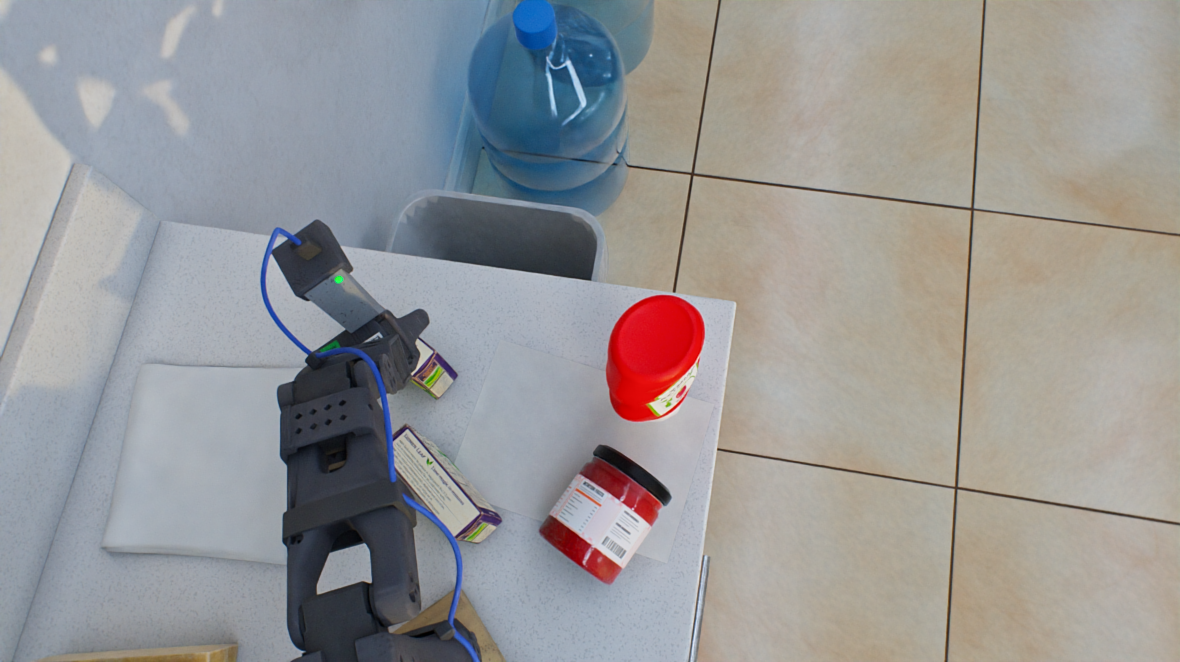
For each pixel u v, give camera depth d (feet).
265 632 2.133
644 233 5.555
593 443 2.206
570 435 2.217
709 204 5.579
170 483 2.241
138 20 2.345
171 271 2.436
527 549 2.144
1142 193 5.385
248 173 3.020
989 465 4.982
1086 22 5.754
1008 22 5.797
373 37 3.903
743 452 5.112
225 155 2.861
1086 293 5.230
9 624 2.126
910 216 5.454
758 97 5.774
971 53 5.751
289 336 1.670
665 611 2.078
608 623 2.080
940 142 5.584
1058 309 5.214
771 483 5.045
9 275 2.035
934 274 5.334
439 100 4.947
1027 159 5.506
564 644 2.073
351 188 3.911
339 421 1.513
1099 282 5.243
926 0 5.892
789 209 5.528
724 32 5.937
